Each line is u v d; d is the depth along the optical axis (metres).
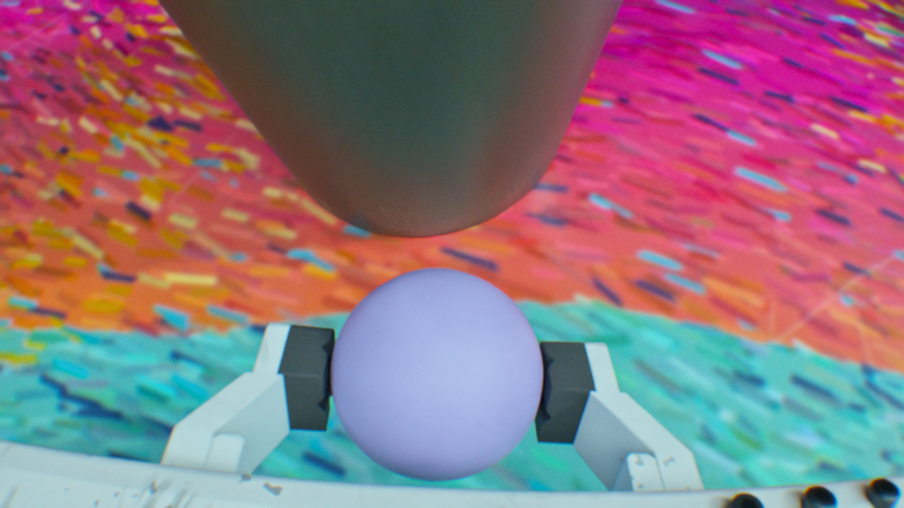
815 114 0.368
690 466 0.114
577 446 0.139
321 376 0.128
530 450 0.296
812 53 0.389
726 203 0.345
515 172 0.309
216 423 0.113
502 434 0.123
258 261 0.348
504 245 0.343
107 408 0.316
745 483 0.280
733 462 0.285
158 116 0.399
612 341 0.316
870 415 0.288
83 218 0.369
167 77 0.413
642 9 0.412
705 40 0.397
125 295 0.344
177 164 0.381
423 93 0.227
